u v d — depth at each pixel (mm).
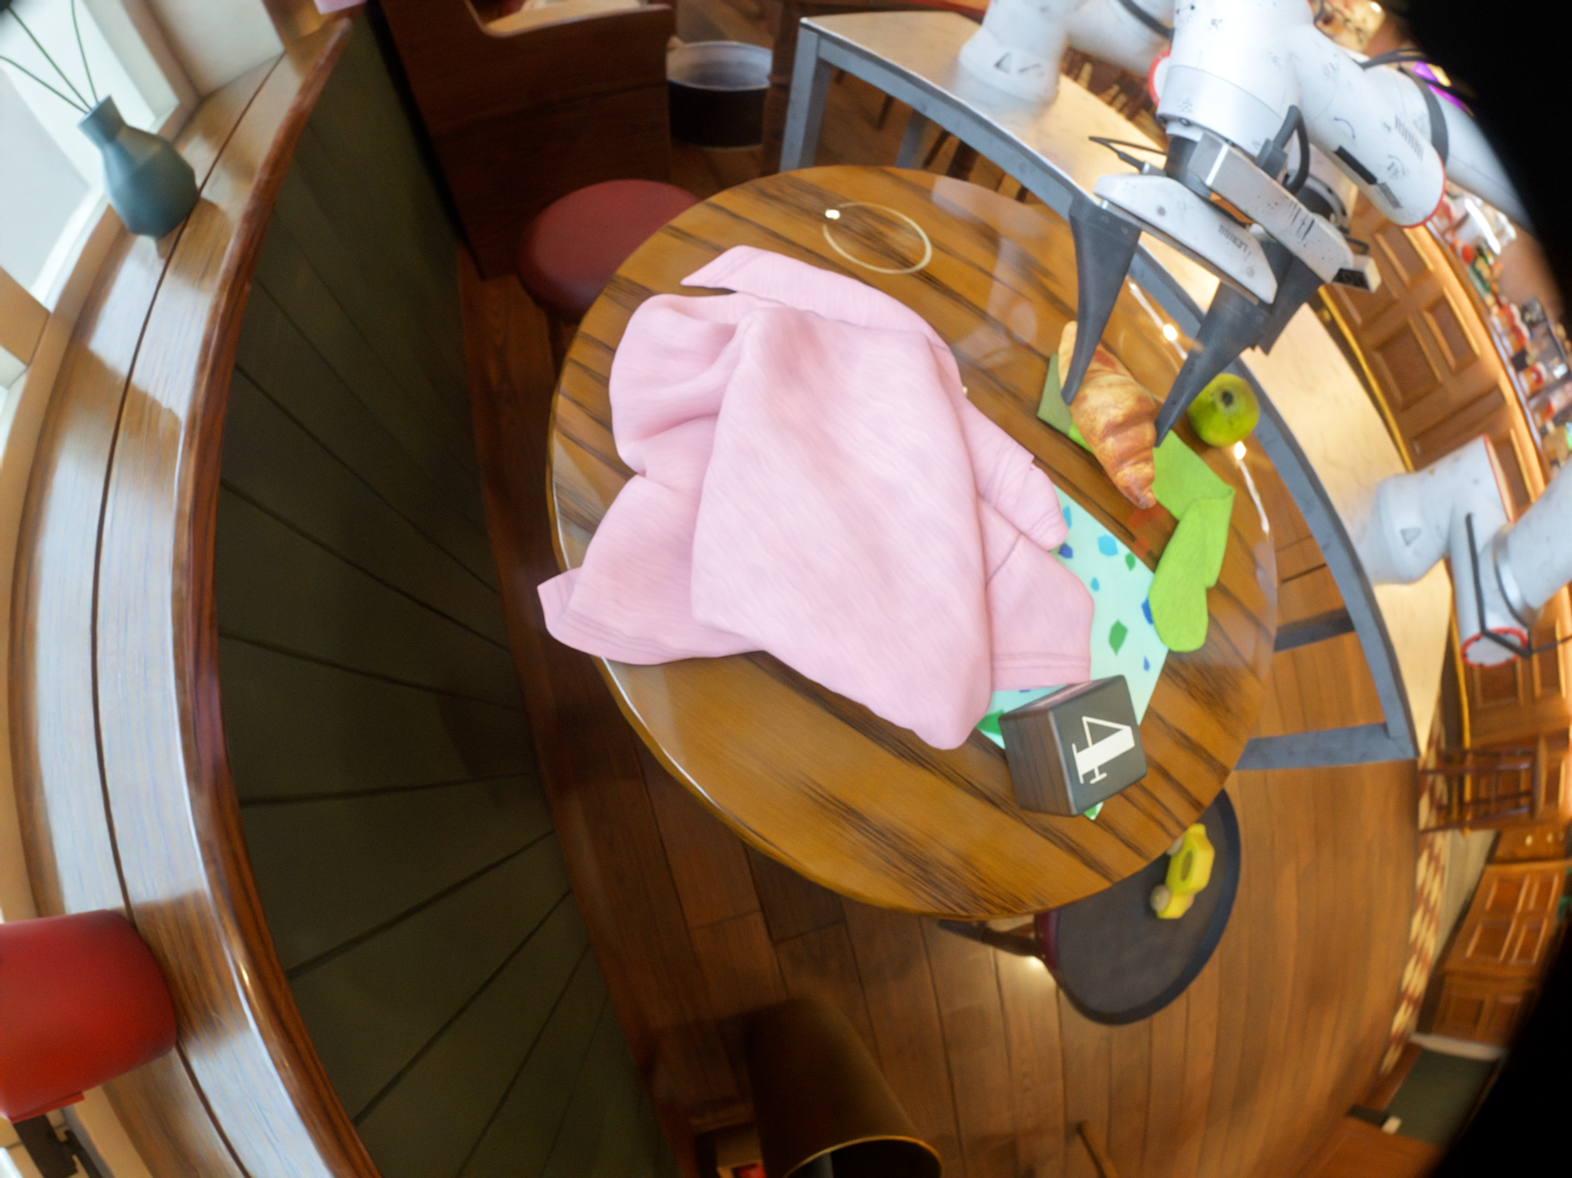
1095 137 175
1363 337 1145
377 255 589
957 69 480
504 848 621
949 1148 838
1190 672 320
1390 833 925
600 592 298
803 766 310
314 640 359
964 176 1083
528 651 960
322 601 382
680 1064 904
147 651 152
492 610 869
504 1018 442
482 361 1104
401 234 695
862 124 1433
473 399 1013
